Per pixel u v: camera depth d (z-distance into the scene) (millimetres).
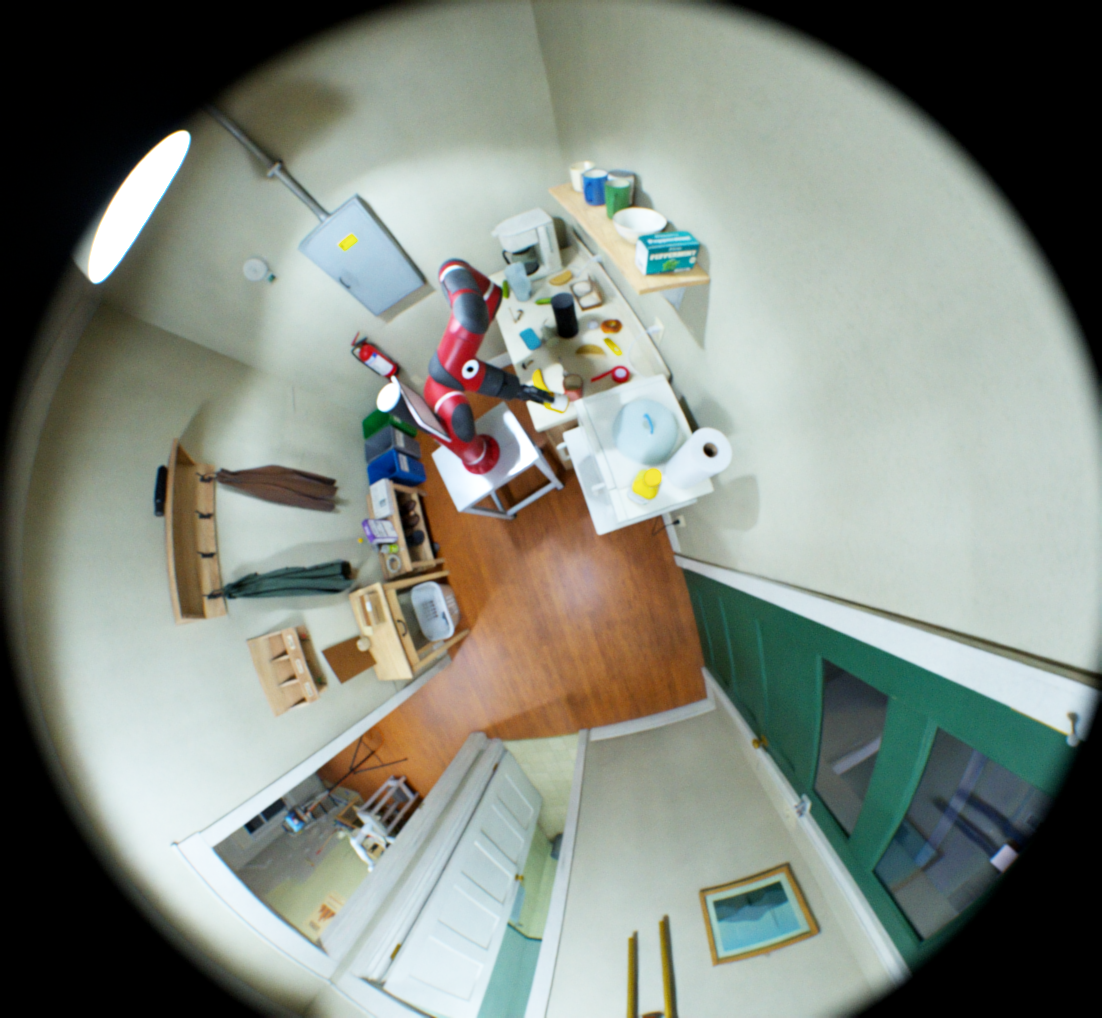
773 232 193
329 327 951
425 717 2209
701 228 316
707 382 663
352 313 955
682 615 1780
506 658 2024
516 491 1985
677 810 915
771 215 171
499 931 627
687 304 545
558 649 1947
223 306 425
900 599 229
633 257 430
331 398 1477
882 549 262
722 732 1338
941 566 150
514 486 1987
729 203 214
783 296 266
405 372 1629
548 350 1016
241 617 689
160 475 356
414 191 485
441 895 641
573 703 1932
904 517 208
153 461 347
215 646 529
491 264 1025
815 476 394
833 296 181
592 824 991
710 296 443
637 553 1835
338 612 1259
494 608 2033
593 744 1715
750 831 616
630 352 954
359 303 920
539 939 820
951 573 134
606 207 397
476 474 1161
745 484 683
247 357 753
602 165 377
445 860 863
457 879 789
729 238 278
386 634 1310
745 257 280
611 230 435
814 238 143
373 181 366
